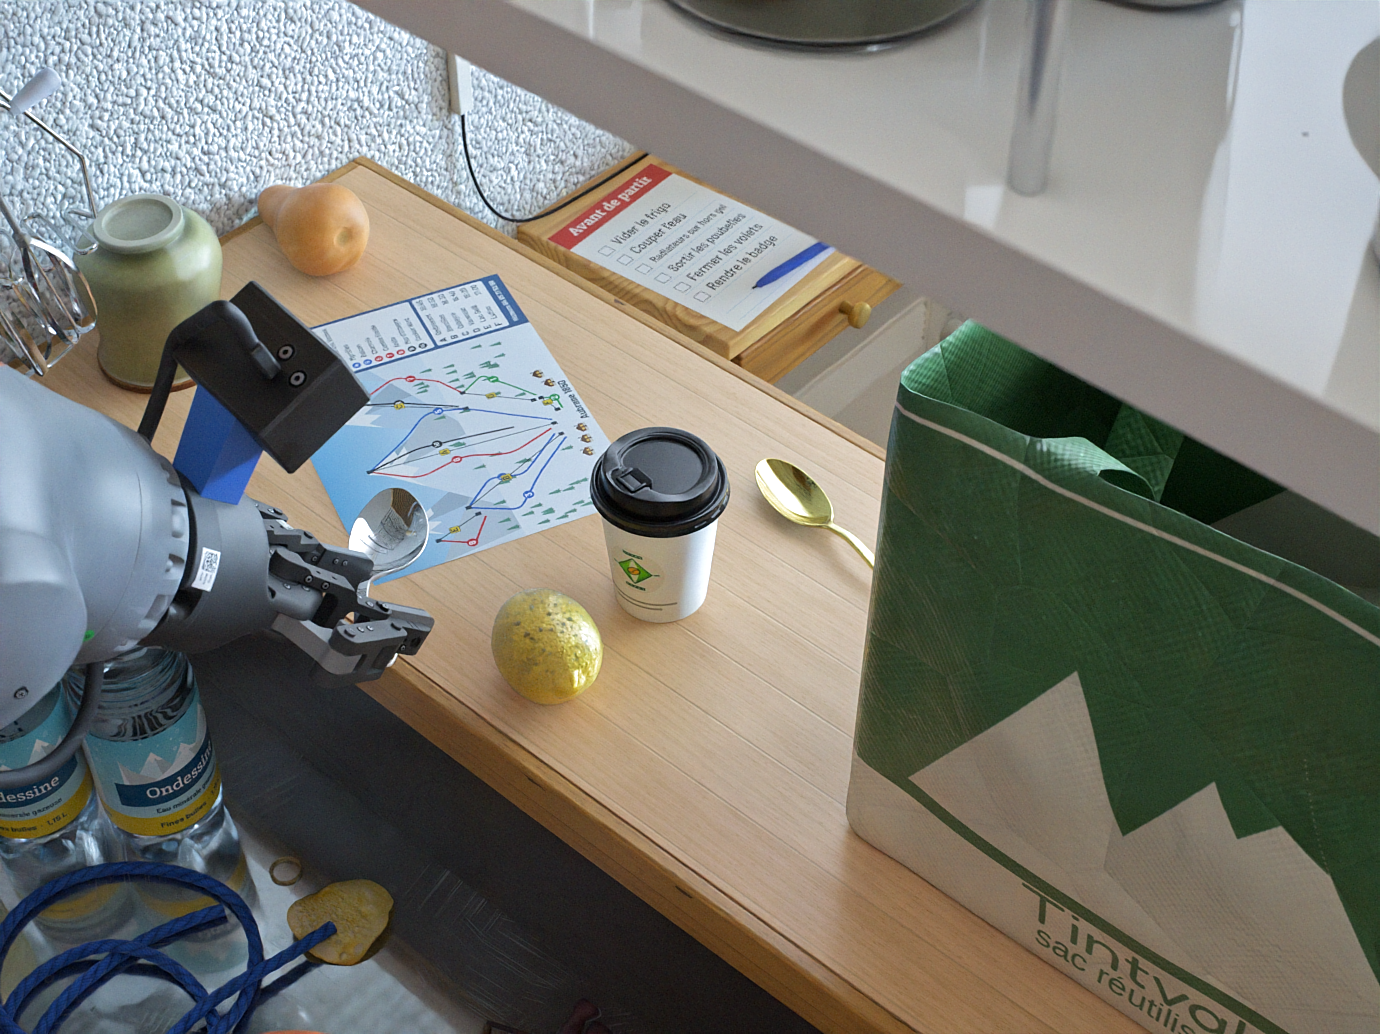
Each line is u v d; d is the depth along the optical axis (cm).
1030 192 48.9
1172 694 88.8
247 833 138.8
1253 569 84.4
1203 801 88.9
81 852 137.5
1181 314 45.9
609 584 126.7
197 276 134.4
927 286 50.1
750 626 124.3
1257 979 93.6
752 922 109.1
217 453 80.7
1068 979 106.6
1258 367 44.4
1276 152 50.6
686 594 122.9
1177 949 96.2
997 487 89.0
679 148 53.7
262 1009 129.0
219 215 151.1
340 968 131.3
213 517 81.4
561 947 131.0
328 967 131.3
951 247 48.8
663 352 142.5
